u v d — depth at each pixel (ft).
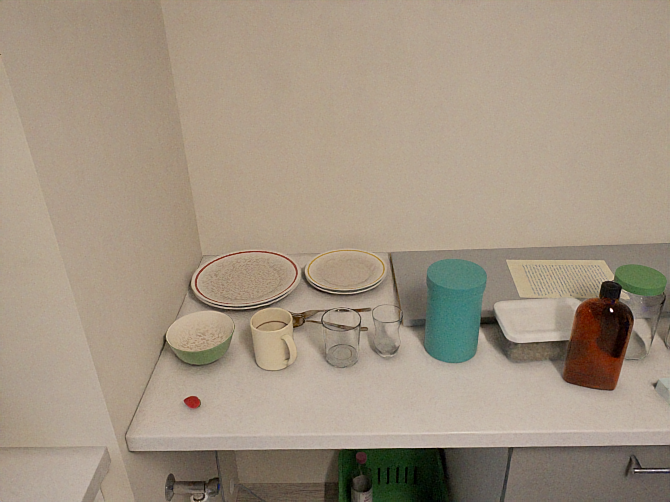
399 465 6.142
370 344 3.917
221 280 4.590
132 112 3.497
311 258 4.953
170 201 4.203
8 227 2.542
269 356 3.639
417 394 3.489
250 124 4.488
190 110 4.438
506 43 4.179
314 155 4.606
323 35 4.163
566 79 4.299
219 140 4.553
